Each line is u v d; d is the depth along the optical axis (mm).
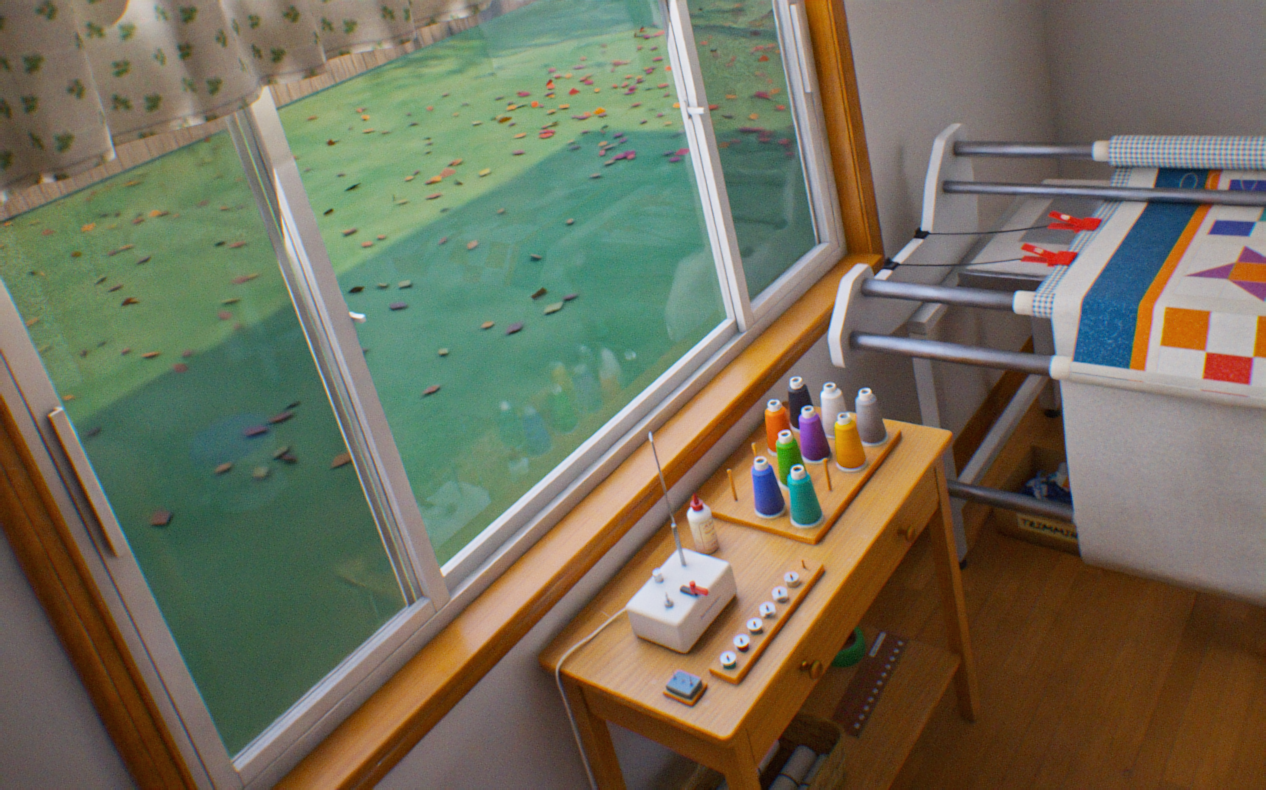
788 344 2542
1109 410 2299
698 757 1840
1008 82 3599
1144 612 2732
